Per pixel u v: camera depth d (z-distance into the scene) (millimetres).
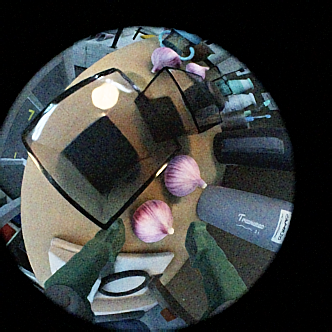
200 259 51
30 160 72
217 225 161
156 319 140
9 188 420
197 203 211
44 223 87
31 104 410
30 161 72
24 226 67
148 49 103
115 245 70
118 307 131
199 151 192
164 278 225
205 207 185
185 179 124
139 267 143
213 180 234
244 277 75
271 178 115
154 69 112
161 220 115
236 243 153
